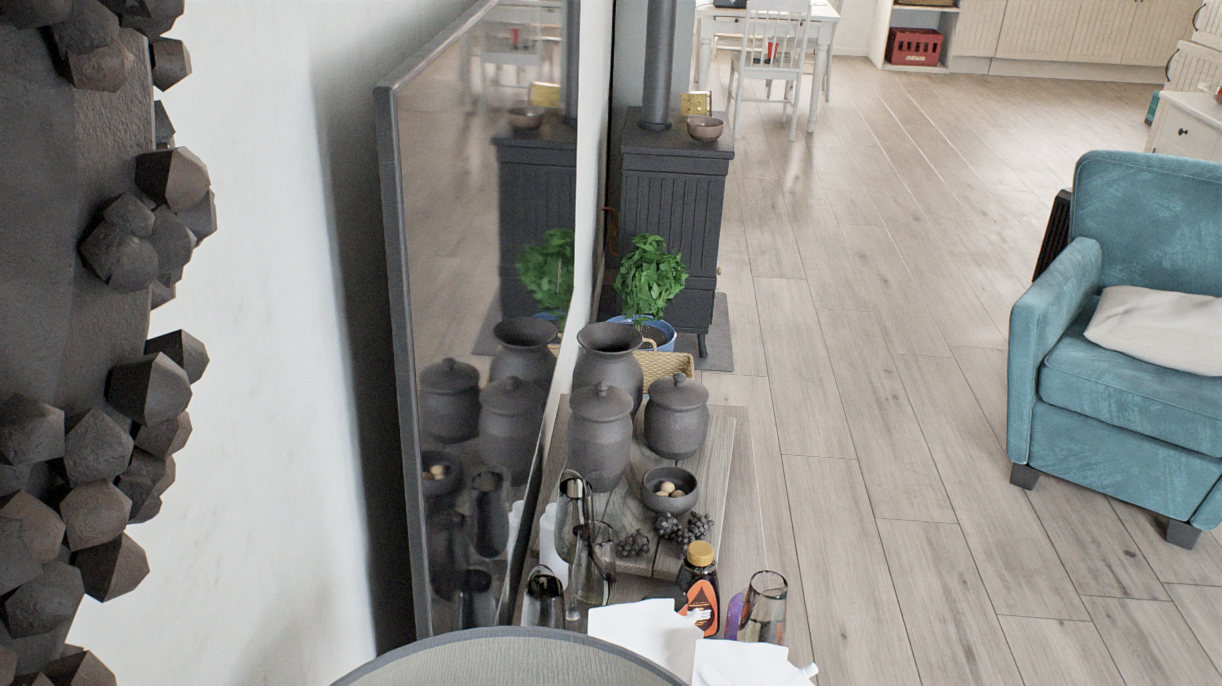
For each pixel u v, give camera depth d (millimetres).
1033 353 2695
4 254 218
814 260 4396
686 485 1790
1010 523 2735
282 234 570
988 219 4978
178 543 465
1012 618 2397
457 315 798
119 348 256
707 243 3309
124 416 261
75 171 231
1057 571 2561
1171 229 2975
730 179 5390
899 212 5018
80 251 235
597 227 3697
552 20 1316
